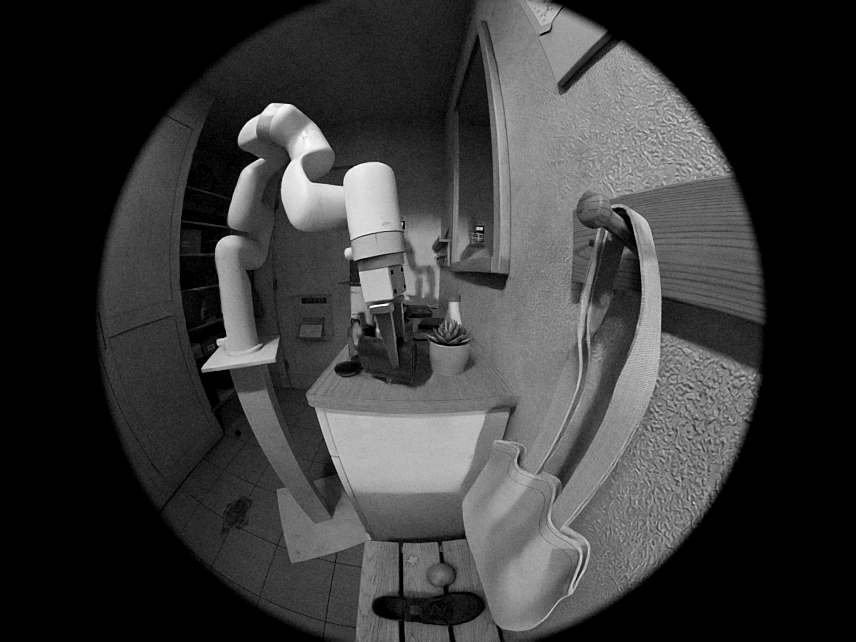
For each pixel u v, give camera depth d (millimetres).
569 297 214
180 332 642
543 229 258
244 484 624
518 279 349
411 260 1550
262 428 436
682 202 51
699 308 58
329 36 300
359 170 206
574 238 176
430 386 336
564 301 224
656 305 72
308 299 1598
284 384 1703
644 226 73
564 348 222
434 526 436
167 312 537
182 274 820
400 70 683
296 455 547
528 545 108
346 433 316
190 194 705
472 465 359
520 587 83
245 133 197
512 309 375
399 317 318
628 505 75
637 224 71
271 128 195
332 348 1666
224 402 1208
